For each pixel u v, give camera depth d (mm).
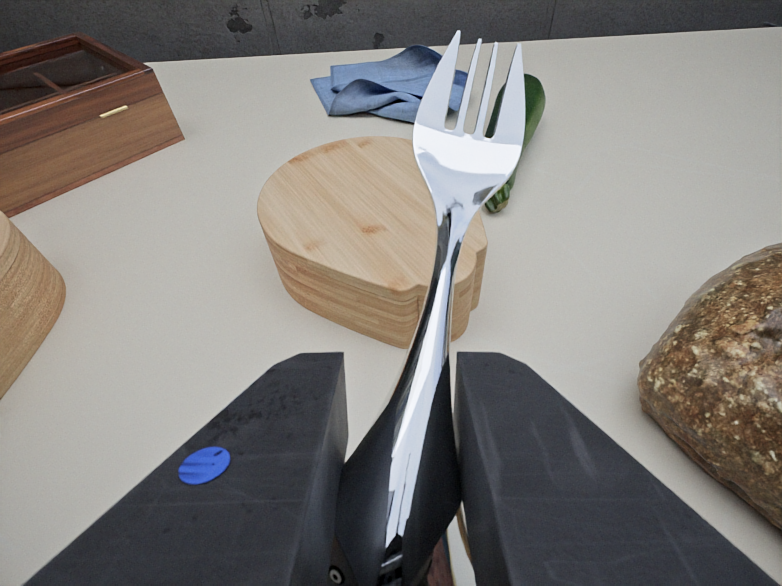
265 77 573
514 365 93
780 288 203
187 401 256
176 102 531
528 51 603
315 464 67
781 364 182
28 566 202
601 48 601
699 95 497
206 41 679
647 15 692
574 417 78
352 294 255
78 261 343
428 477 84
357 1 652
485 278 315
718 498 211
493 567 60
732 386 190
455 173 122
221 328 292
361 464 88
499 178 122
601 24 698
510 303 299
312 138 461
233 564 52
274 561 53
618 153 421
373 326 270
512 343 276
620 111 477
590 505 60
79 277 330
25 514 217
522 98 126
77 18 645
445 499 85
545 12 679
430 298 101
